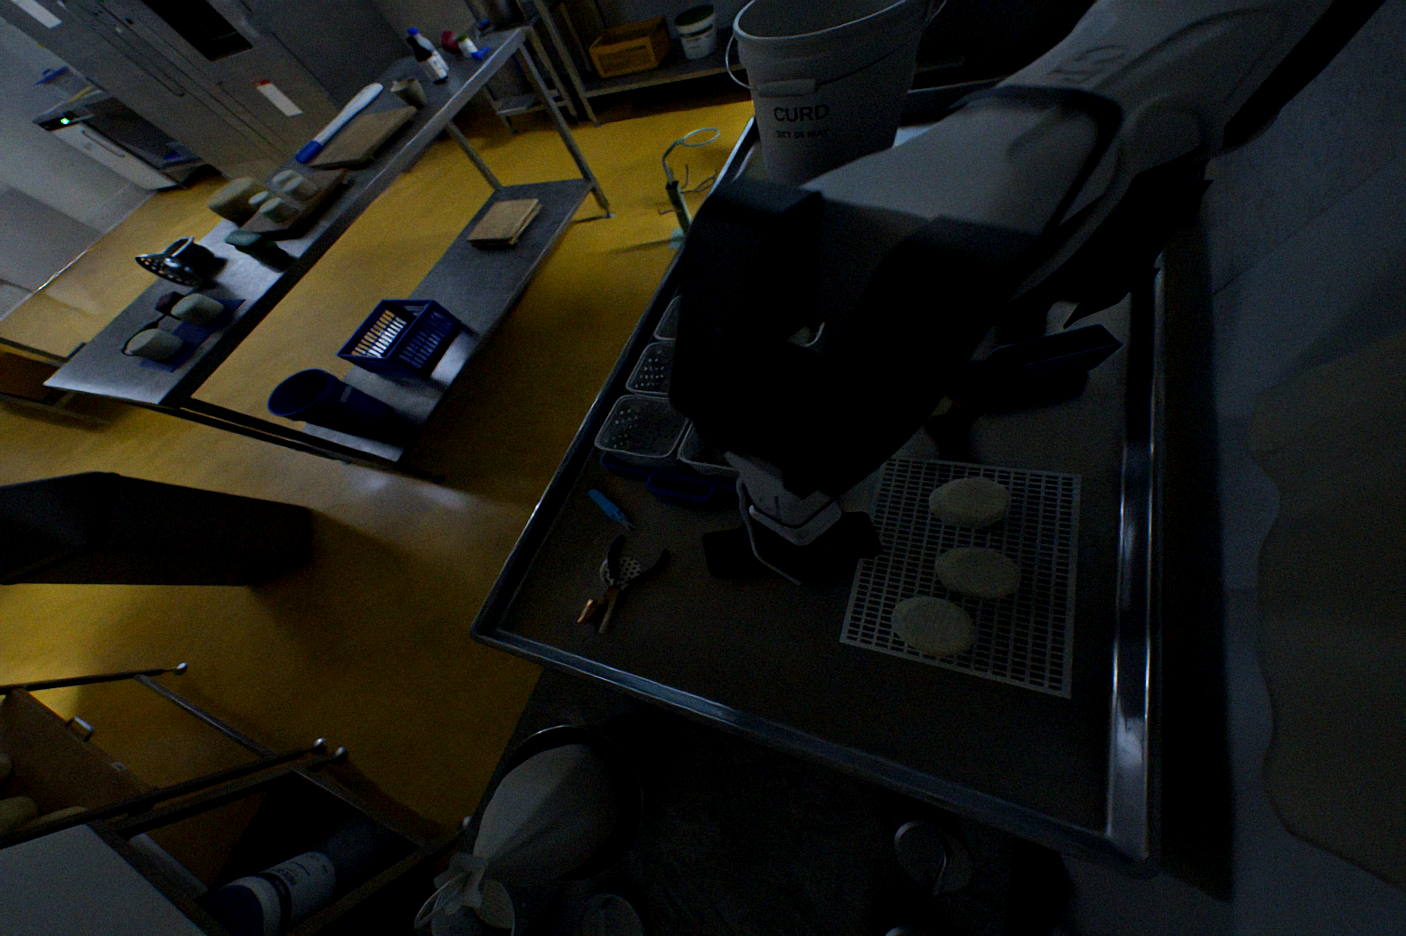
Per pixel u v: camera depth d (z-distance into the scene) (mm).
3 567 1255
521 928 513
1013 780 386
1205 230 561
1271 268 442
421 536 1744
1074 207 154
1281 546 240
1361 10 143
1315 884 274
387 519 1832
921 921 471
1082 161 125
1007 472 503
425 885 1192
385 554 1750
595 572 578
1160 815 329
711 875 558
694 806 595
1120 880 414
